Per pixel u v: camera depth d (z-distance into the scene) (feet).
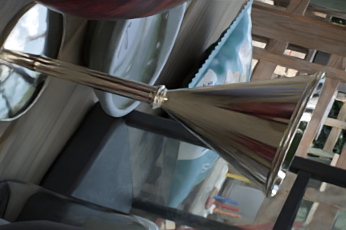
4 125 1.115
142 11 0.787
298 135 1.114
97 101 1.466
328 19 15.351
